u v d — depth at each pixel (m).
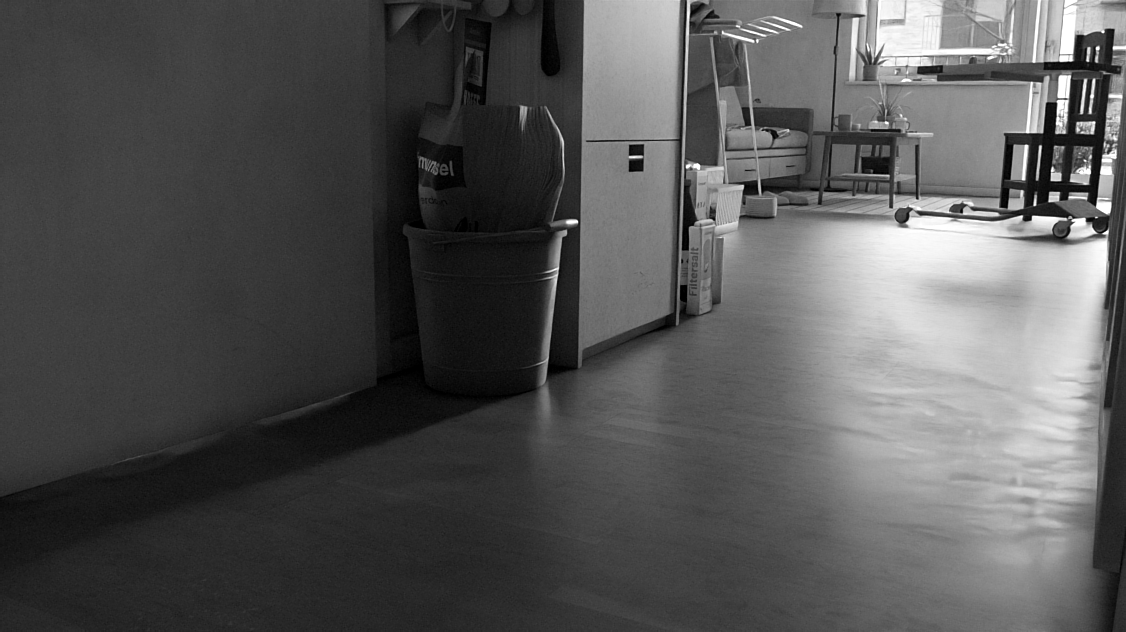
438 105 1.753
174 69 1.270
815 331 2.200
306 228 1.492
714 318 2.333
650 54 1.980
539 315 1.646
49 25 1.126
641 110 1.970
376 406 1.569
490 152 1.527
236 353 1.408
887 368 1.867
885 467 1.318
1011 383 1.767
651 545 1.063
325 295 1.540
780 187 7.563
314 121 1.480
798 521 1.133
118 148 1.217
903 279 2.989
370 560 1.015
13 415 1.143
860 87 7.252
